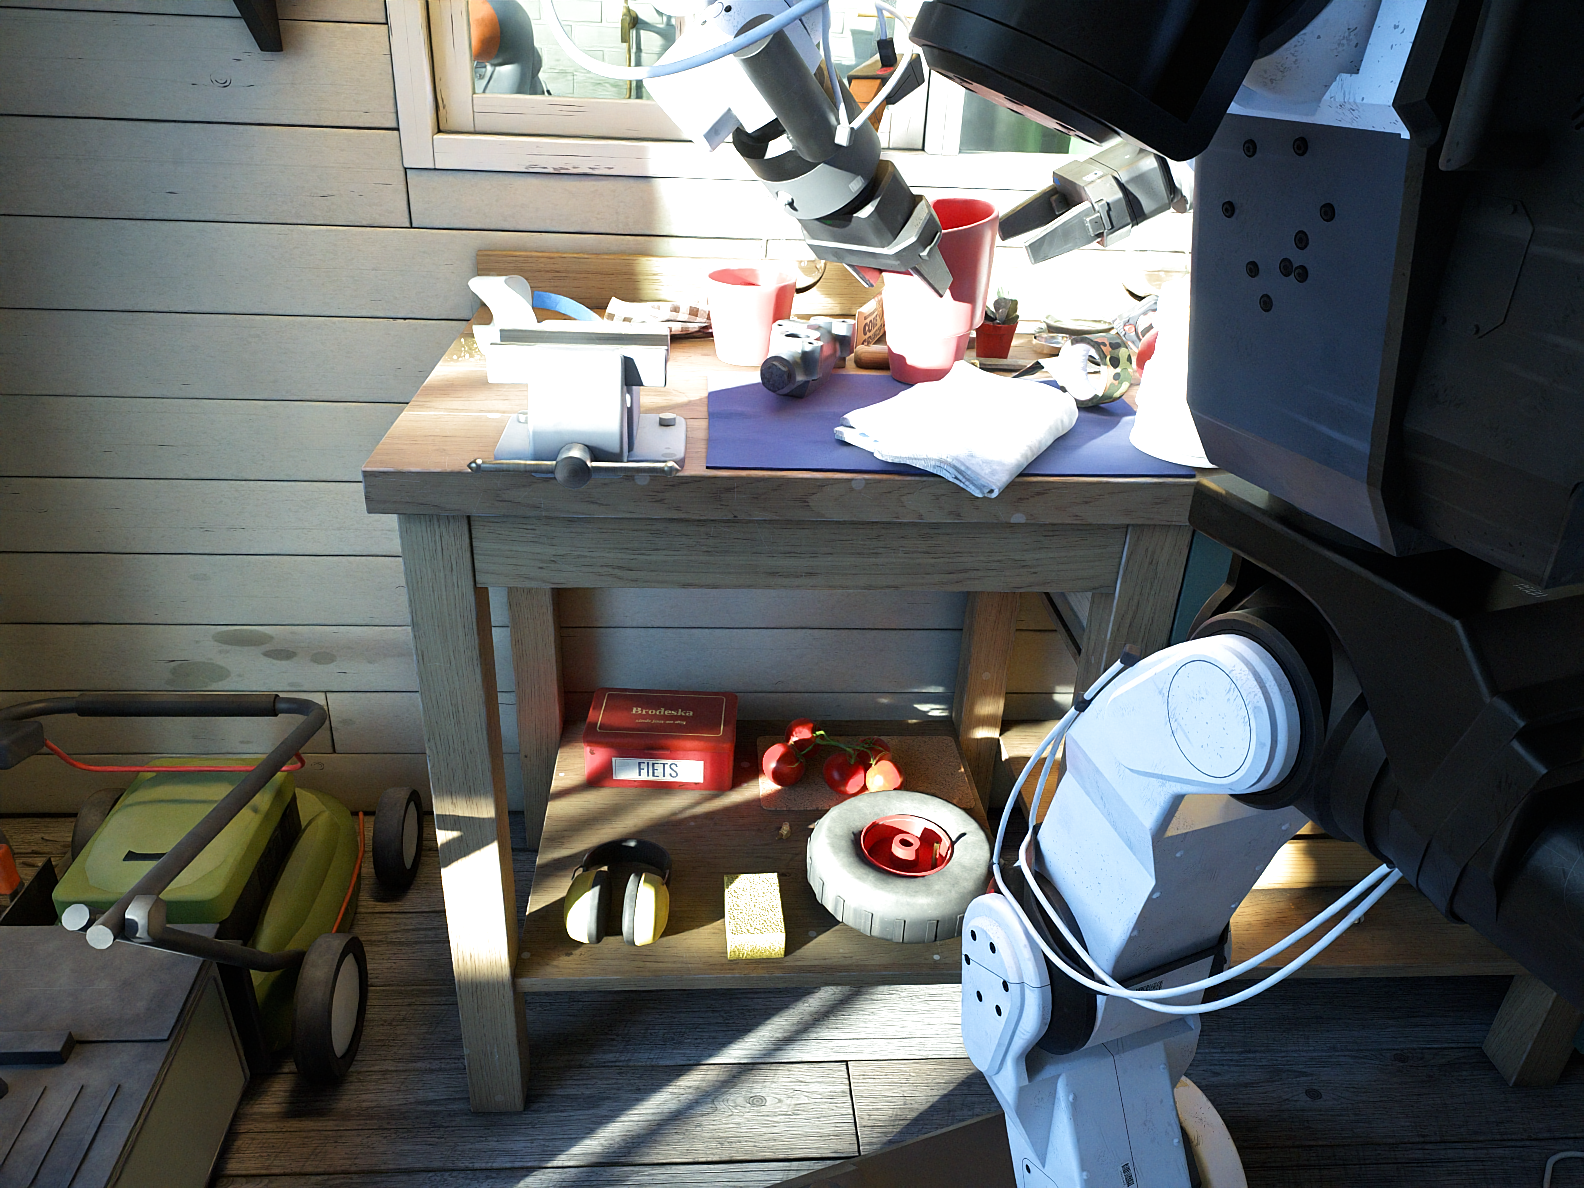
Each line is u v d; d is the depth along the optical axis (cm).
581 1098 146.4
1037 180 152.0
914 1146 120.5
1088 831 81.1
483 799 121.4
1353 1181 140.5
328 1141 139.4
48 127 142.1
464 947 130.8
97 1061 115.6
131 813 150.0
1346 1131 146.8
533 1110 144.5
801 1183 115.0
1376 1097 151.7
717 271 134.5
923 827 152.8
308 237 150.0
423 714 116.0
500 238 151.6
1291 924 148.4
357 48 140.2
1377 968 142.9
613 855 152.2
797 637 182.8
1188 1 39.6
